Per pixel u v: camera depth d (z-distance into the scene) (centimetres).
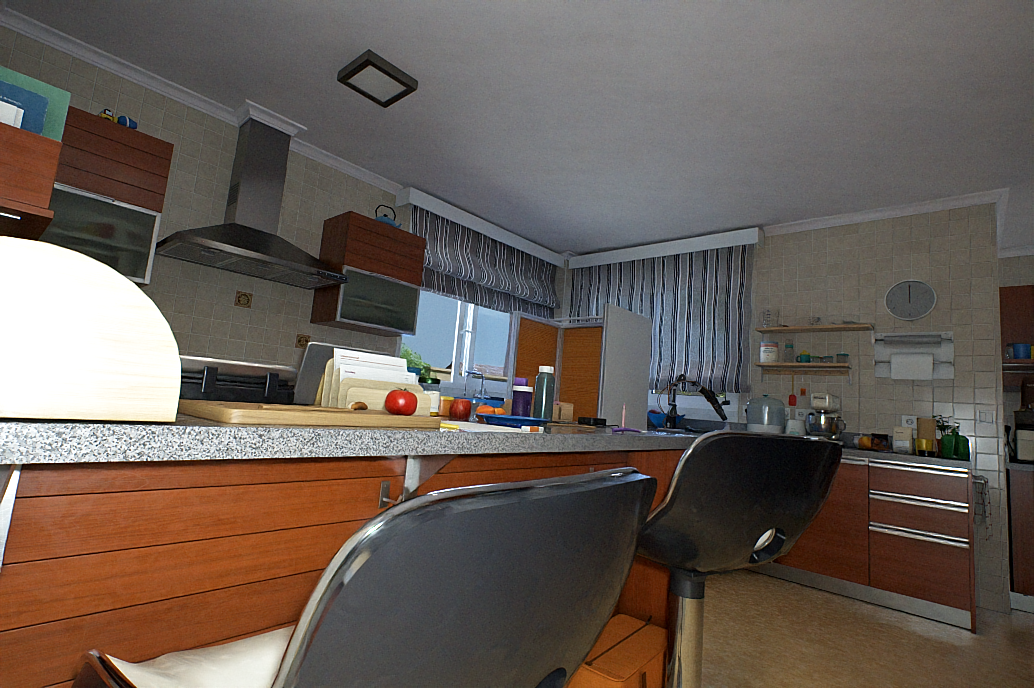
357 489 109.9
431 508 33.5
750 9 195.5
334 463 106.0
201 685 49.0
